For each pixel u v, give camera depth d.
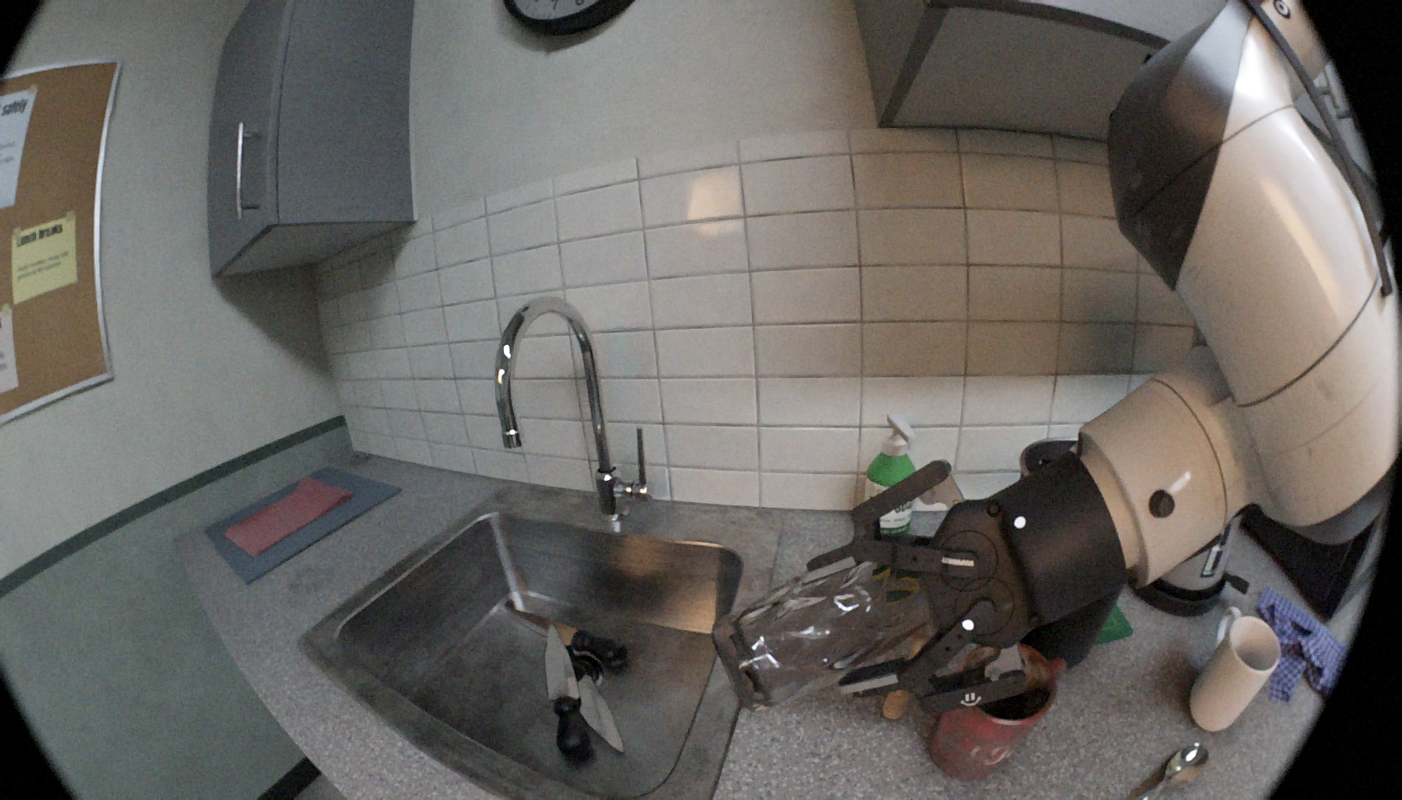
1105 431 0.127
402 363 0.864
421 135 0.709
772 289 0.569
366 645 0.429
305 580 0.478
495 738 0.414
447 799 0.212
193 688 0.429
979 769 0.178
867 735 0.260
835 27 0.445
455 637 0.581
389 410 0.927
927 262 0.489
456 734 0.280
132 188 0.389
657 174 0.578
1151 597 0.246
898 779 0.210
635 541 0.615
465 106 0.659
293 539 0.575
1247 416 0.053
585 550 0.653
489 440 0.821
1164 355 0.371
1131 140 0.072
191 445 0.605
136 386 0.465
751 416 0.625
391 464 0.939
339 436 1.046
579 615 0.664
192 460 0.604
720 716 0.306
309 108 0.479
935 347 0.512
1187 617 0.194
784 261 0.554
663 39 0.524
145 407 0.488
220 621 0.340
